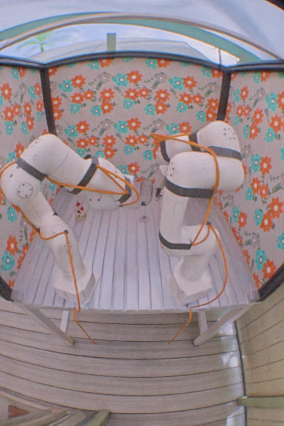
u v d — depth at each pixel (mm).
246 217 725
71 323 1393
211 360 1185
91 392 1053
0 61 199
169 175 316
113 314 1454
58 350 1242
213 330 959
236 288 650
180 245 418
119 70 558
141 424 900
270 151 462
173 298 645
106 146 958
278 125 363
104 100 712
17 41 143
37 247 789
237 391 990
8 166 289
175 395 1034
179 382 1096
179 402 996
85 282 586
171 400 1011
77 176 351
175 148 388
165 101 712
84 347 1272
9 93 373
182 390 1055
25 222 748
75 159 326
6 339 1247
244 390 979
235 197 805
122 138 916
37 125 673
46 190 936
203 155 282
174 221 367
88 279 593
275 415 527
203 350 1243
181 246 421
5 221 591
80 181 357
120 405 996
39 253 765
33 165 269
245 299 625
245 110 516
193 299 604
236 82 473
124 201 455
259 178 578
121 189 419
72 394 1029
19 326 1339
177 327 1377
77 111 754
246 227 733
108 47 594
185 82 597
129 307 612
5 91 345
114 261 751
